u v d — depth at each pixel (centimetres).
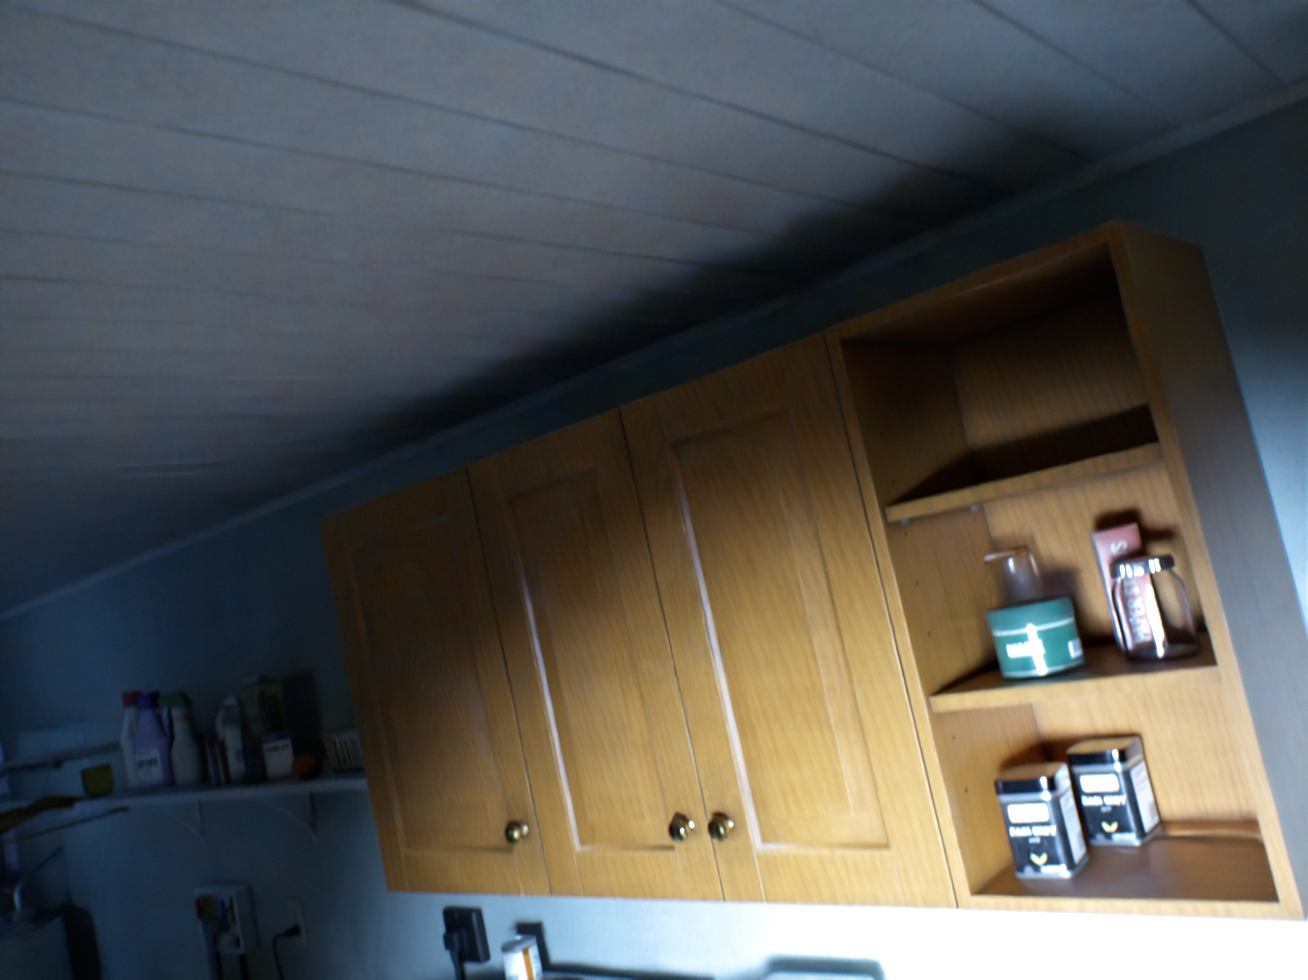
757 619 148.9
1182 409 116.5
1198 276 133.9
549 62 88.0
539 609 177.2
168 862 339.1
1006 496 135.2
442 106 92.1
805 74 100.5
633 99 97.8
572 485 170.9
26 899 418.6
